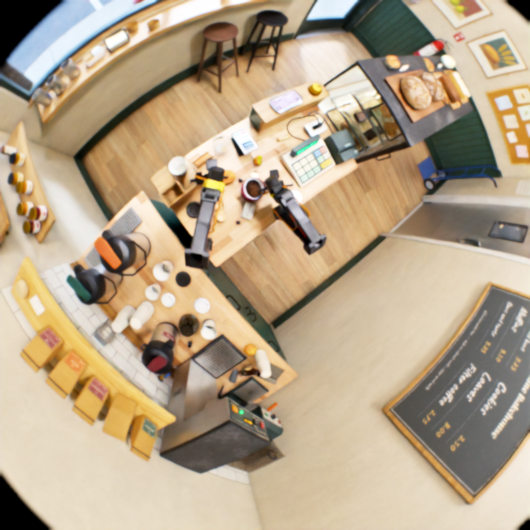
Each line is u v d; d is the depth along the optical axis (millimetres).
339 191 2203
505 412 423
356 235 2379
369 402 990
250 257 2106
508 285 859
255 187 1024
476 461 358
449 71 737
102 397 479
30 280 377
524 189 1169
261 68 1631
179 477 559
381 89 672
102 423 472
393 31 1253
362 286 1920
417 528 258
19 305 363
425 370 907
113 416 455
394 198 2425
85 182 1327
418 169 2447
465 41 685
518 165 1244
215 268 1656
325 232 2264
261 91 1716
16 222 442
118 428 434
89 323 761
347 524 432
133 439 475
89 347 507
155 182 876
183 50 1034
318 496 635
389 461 637
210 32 846
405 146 807
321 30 1592
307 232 872
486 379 618
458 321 1000
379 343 1297
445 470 422
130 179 1592
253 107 851
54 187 839
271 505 665
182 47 988
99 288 723
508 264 945
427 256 1643
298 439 1015
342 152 1069
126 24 406
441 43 915
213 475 720
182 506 419
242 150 959
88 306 817
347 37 1697
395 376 1026
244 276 2132
